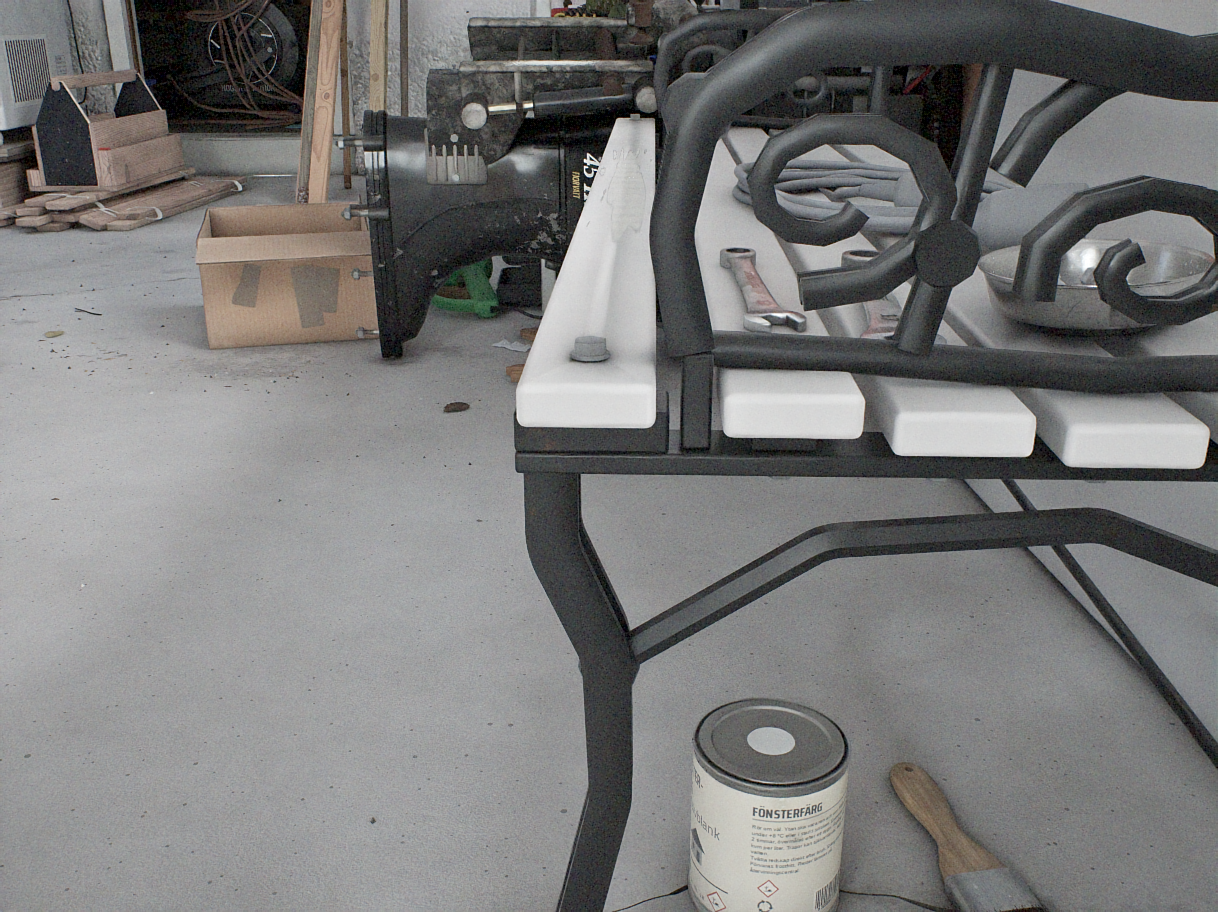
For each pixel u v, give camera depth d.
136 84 3.752
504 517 1.357
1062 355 0.487
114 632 1.106
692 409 0.491
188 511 1.375
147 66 6.073
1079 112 0.446
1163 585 1.010
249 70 4.960
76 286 2.532
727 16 1.569
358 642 1.087
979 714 0.972
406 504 1.394
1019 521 0.511
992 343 0.573
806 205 0.861
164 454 1.556
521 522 1.344
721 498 1.410
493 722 0.963
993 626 1.113
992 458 0.489
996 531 0.511
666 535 1.311
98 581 1.206
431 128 1.793
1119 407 0.478
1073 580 1.154
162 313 2.298
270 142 4.259
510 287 2.326
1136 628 1.039
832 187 1.046
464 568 1.232
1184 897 0.770
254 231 2.333
